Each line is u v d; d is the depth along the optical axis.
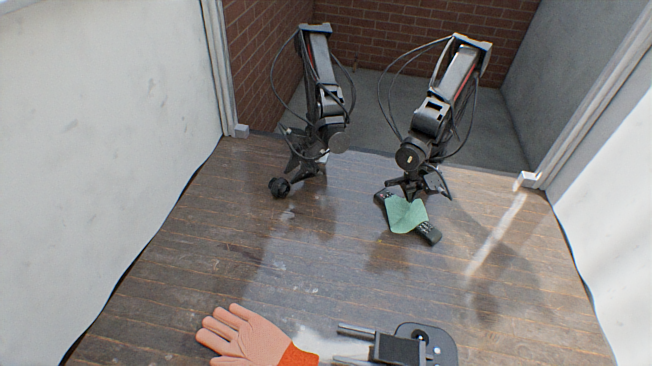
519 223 1.002
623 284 0.753
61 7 0.522
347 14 2.985
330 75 0.911
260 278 0.813
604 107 0.897
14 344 0.549
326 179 1.079
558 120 2.104
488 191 1.093
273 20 2.004
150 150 0.805
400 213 0.955
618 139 0.839
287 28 2.320
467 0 2.743
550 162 1.040
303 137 0.903
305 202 1.001
